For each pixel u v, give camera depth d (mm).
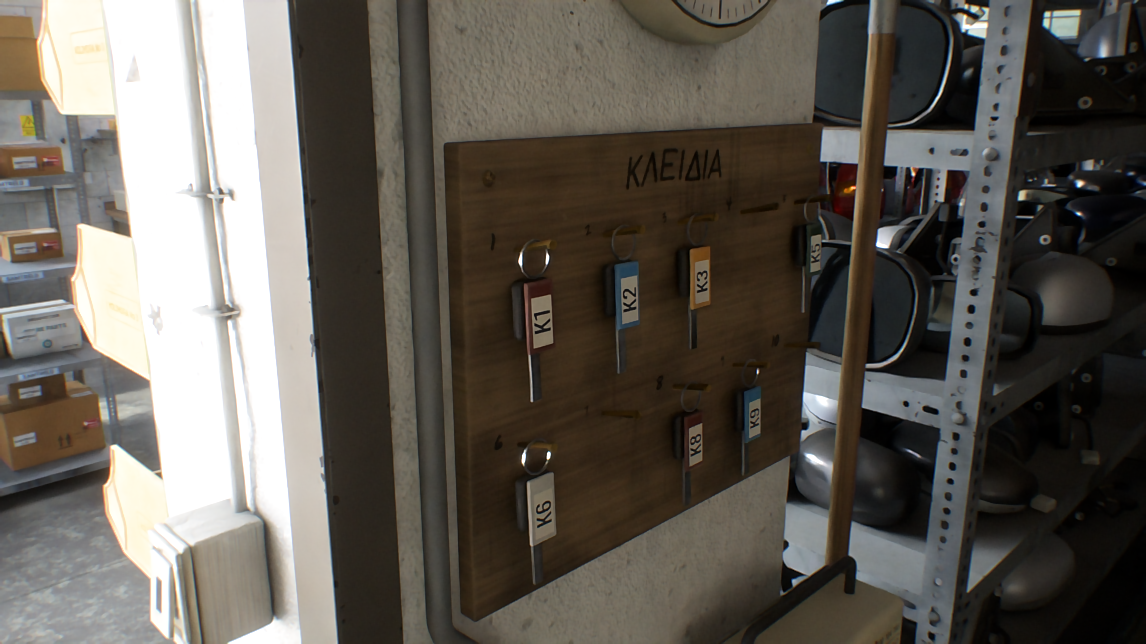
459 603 569
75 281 821
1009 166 923
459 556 556
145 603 3222
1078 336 1284
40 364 3975
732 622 830
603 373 602
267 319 504
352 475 486
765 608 775
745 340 721
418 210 470
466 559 551
